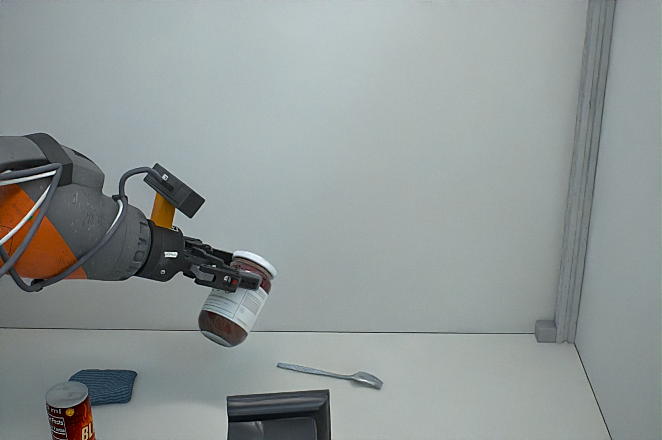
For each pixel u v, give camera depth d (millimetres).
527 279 1407
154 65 1283
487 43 1253
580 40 1246
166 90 1298
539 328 1412
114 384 1312
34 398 1300
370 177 1344
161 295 1443
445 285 1417
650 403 1040
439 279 1413
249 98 1299
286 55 1270
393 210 1365
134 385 1329
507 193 1347
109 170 1355
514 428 1226
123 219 1079
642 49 1077
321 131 1316
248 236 1393
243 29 1257
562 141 1309
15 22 1264
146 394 1308
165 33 1263
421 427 1231
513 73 1269
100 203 1060
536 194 1346
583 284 1365
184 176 1354
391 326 1452
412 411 1265
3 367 1374
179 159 1343
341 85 1286
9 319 1474
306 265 1411
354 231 1383
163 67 1284
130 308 1456
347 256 1401
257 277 1193
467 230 1375
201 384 1330
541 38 1247
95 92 1303
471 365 1367
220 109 1308
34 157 987
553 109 1289
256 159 1339
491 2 1228
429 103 1292
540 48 1253
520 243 1381
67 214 1014
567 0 1223
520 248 1385
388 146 1322
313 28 1253
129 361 1387
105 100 1308
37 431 1230
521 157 1322
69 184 1021
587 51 1227
